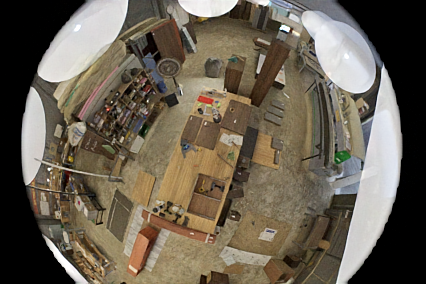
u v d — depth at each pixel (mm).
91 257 1187
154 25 2101
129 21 2514
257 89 3004
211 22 6313
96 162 3123
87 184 2849
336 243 1305
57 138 1908
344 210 1809
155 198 2892
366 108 1358
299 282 1315
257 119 3554
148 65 2984
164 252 2401
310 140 3374
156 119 3548
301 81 4256
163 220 2043
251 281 2000
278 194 2914
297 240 2399
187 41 3971
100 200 2733
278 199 2872
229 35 5344
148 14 3034
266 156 3122
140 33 1932
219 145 2566
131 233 2507
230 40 5087
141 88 2839
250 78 4080
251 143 3091
